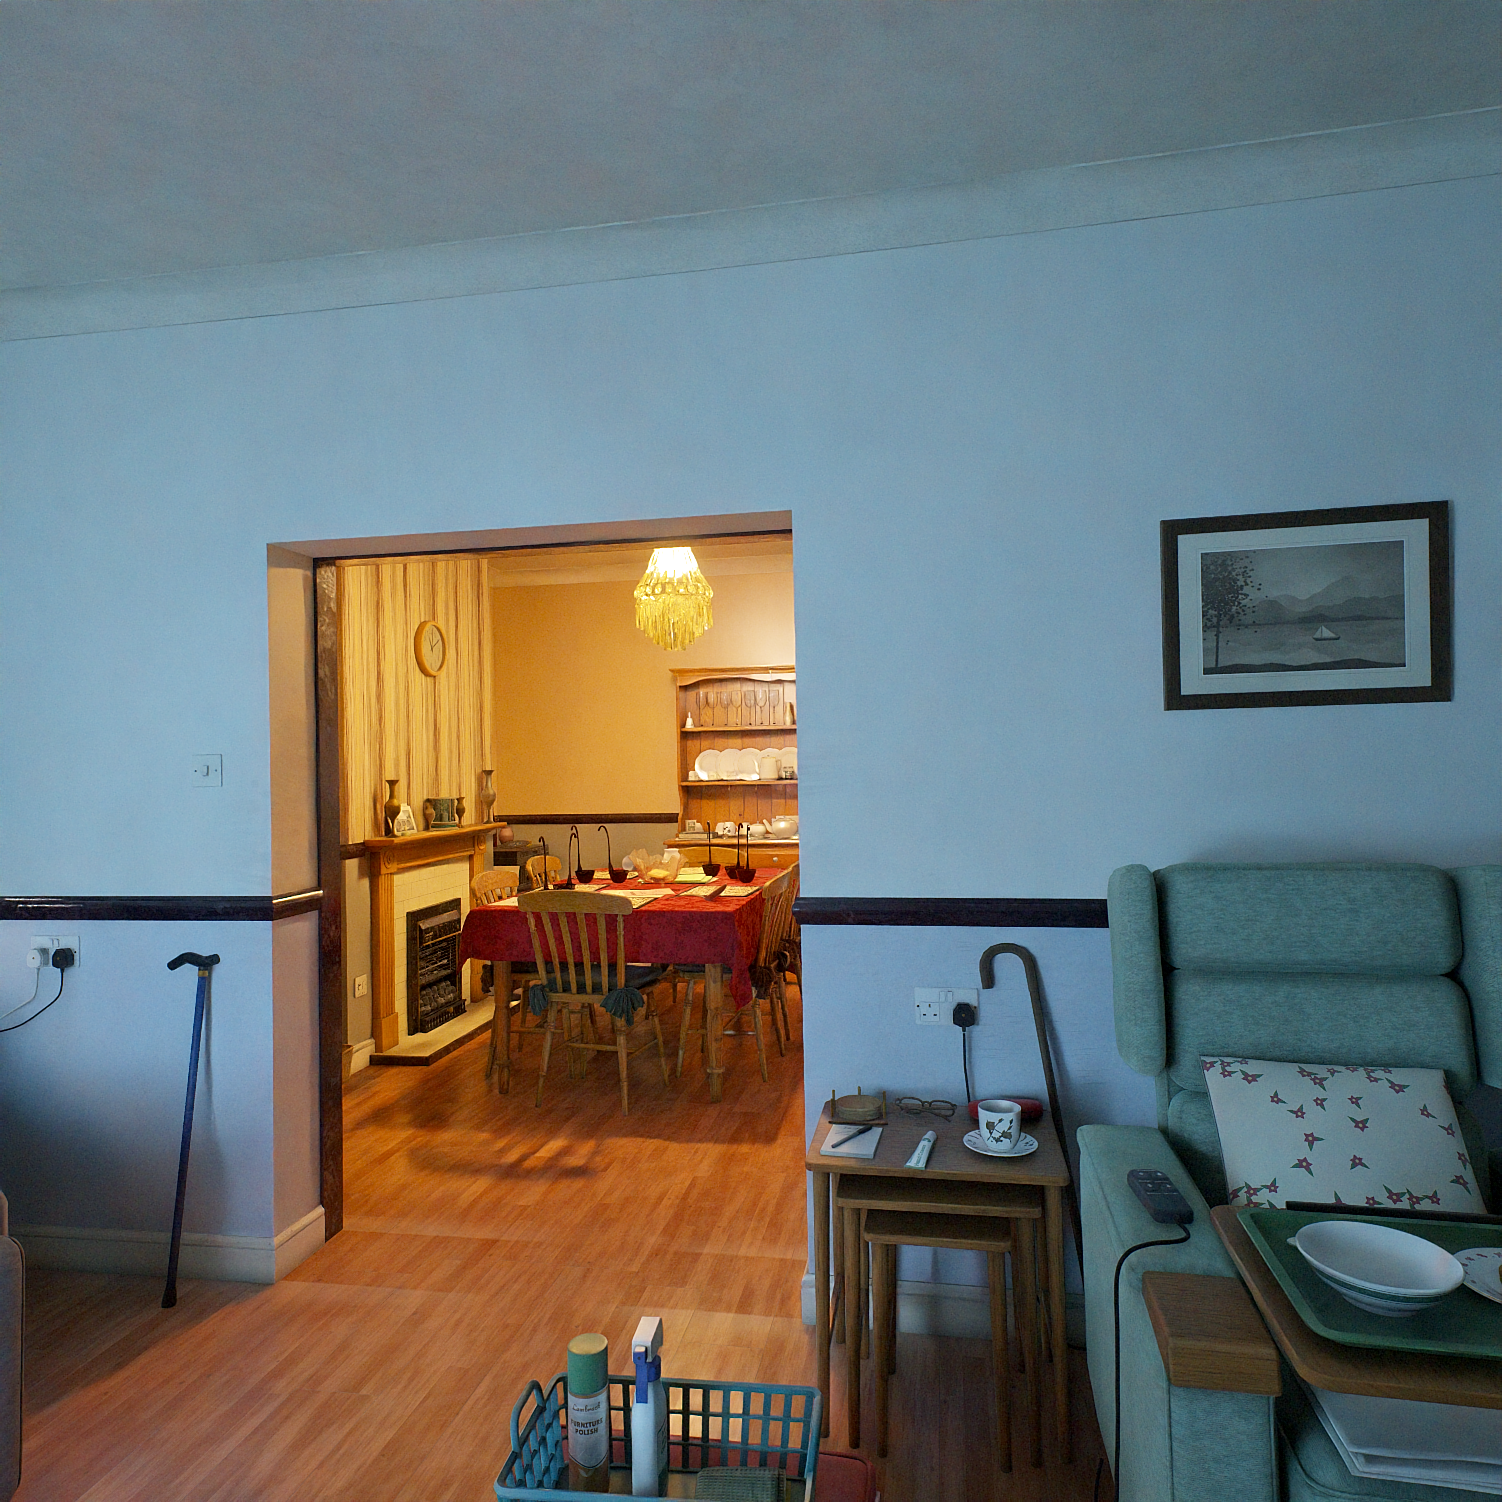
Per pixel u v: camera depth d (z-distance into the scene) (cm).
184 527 278.1
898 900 241.0
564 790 681.8
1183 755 230.8
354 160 221.0
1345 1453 124.2
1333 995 184.3
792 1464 139.4
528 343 260.7
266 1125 271.6
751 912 428.1
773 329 249.1
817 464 246.8
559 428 258.9
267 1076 271.7
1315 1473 124.0
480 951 410.7
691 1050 472.9
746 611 660.5
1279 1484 126.4
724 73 195.3
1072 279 236.4
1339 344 226.0
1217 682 228.4
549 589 685.4
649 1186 323.2
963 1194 200.0
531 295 260.6
